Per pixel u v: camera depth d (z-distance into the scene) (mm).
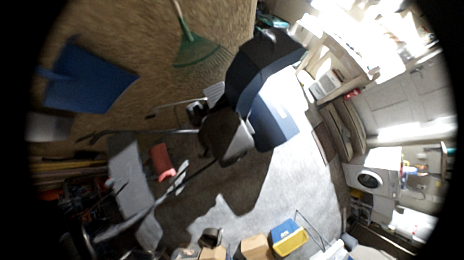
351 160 877
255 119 683
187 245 717
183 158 1042
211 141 363
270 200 952
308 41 984
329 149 1083
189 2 150
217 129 373
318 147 1095
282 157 1071
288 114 627
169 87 525
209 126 375
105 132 180
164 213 837
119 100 300
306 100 1256
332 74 764
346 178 941
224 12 251
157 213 821
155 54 276
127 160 234
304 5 550
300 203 929
